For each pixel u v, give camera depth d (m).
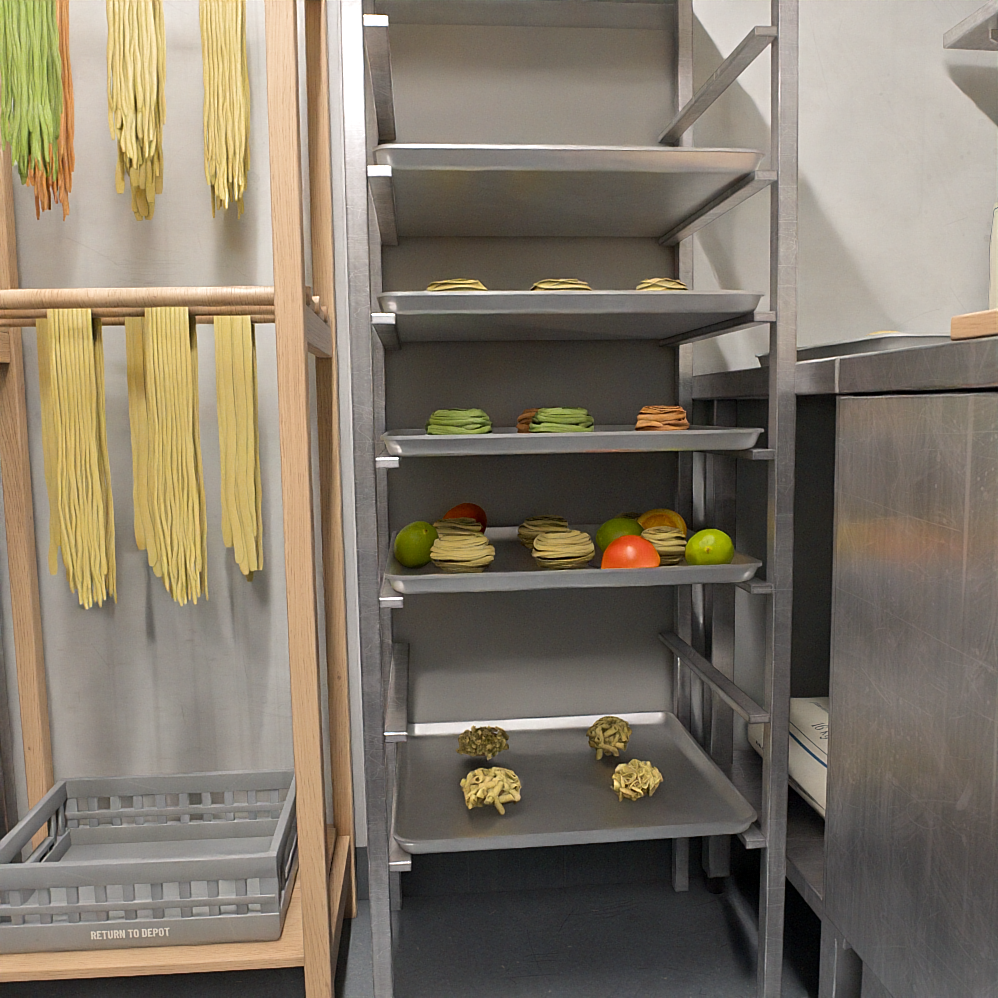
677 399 1.421
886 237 1.461
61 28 1.198
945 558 0.737
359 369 0.982
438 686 1.453
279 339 0.967
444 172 0.997
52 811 1.276
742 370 1.194
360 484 0.994
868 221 1.456
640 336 1.353
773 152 1.013
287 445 0.979
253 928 1.102
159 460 1.132
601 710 1.482
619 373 1.428
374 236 1.346
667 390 1.438
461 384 1.407
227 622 1.427
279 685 1.445
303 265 0.979
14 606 1.340
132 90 0.990
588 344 1.419
